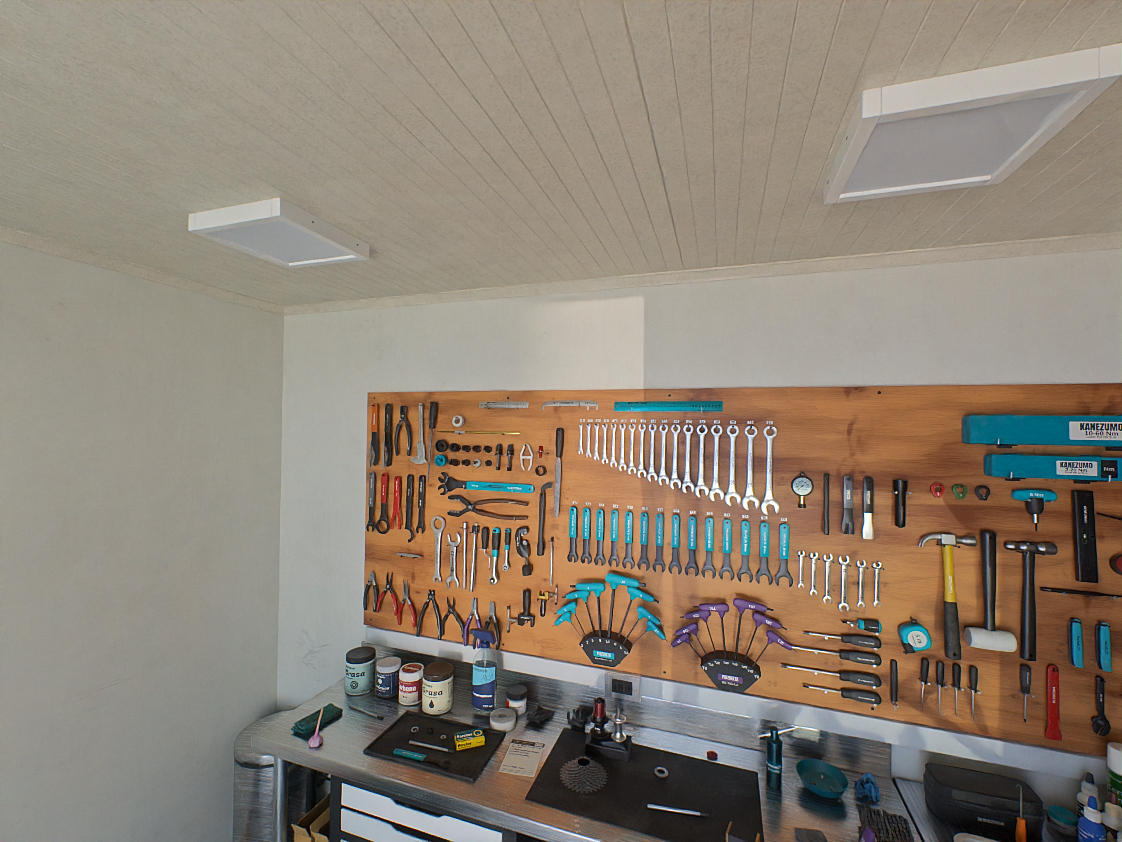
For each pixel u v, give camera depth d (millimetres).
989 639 1265
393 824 1437
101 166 989
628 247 1387
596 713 1484
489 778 1360
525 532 1729
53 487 1429
